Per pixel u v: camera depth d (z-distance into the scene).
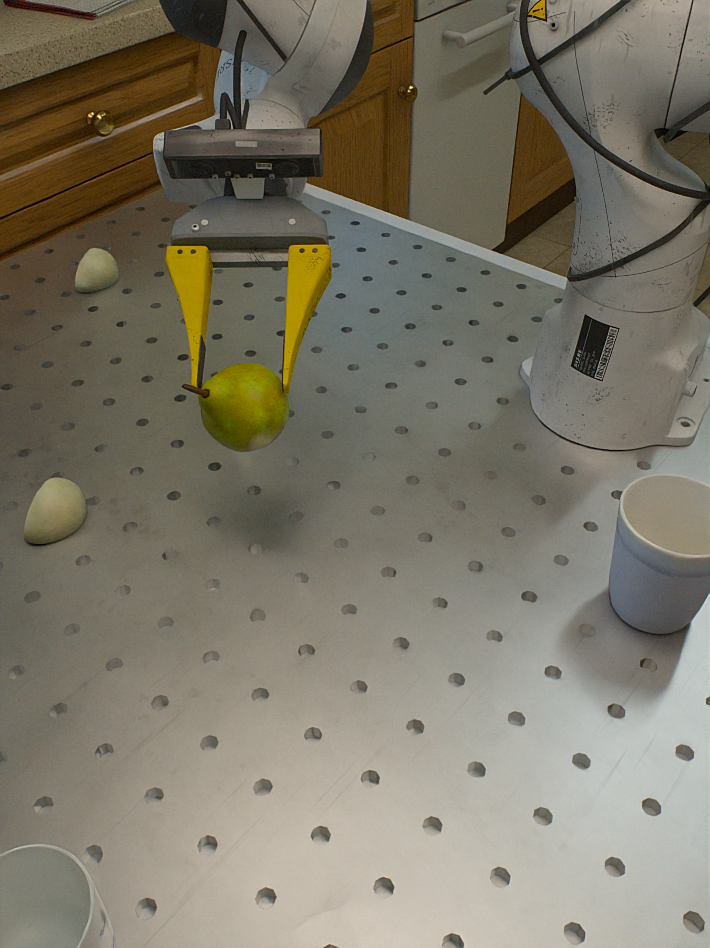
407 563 0.730
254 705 0.633
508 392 0.899
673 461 0.819
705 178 2.870
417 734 0.628
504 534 0.766
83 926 0.517
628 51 0.622
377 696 0.637
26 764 0.600
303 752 0.605
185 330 0.987
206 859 0.552
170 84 1.287
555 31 0.635
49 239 1.146
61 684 0.647
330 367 0.933
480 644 0.670
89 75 1.176
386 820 0.569
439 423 0.863
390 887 0.550
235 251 0.733
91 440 0.849
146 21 1.186
